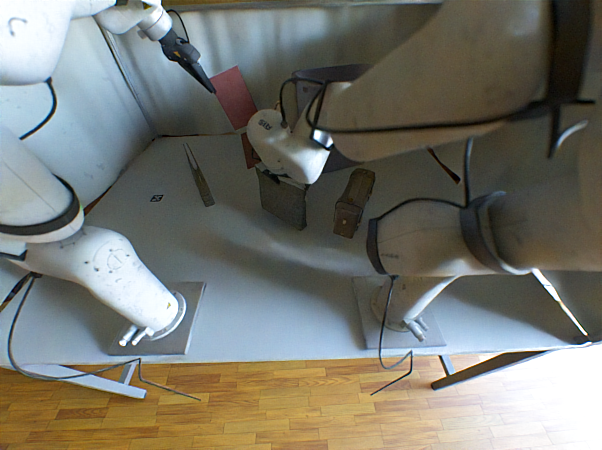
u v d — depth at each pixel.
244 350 0.527
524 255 0.210
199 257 0.718
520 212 0.204
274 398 1.100
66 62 0.831
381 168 1.049
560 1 0.109
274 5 0.925
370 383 1.132
